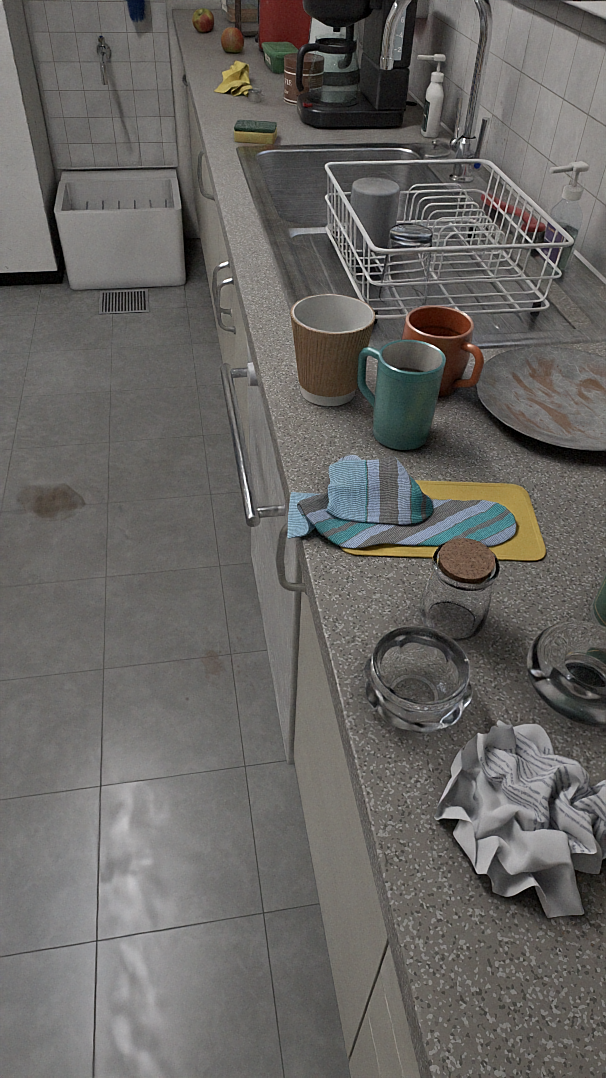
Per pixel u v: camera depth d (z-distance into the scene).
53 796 1.513
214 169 1.584
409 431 0.863
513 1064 0.448
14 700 1.674
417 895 0.517
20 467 2.271
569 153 1.317
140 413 2.498
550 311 1.170
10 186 2.824
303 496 0.811
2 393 2.557
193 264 3.353
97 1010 1.245
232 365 2.042
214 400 2.570
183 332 2.904
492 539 0.773
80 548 2.028
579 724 0.621
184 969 1.293
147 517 2.128
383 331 1.101
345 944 0.996
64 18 2.876
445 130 1.849
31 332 2.864
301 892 1.394
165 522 2.115
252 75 2.187
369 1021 0.870
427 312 0.967
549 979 0.482
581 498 0.834
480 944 0.495
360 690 0.638
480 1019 0.464
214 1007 1.254
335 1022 1.244
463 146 1.525
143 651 1.785
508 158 1.548
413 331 0.919
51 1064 1.189
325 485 0.836
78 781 1.539
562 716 0.626
